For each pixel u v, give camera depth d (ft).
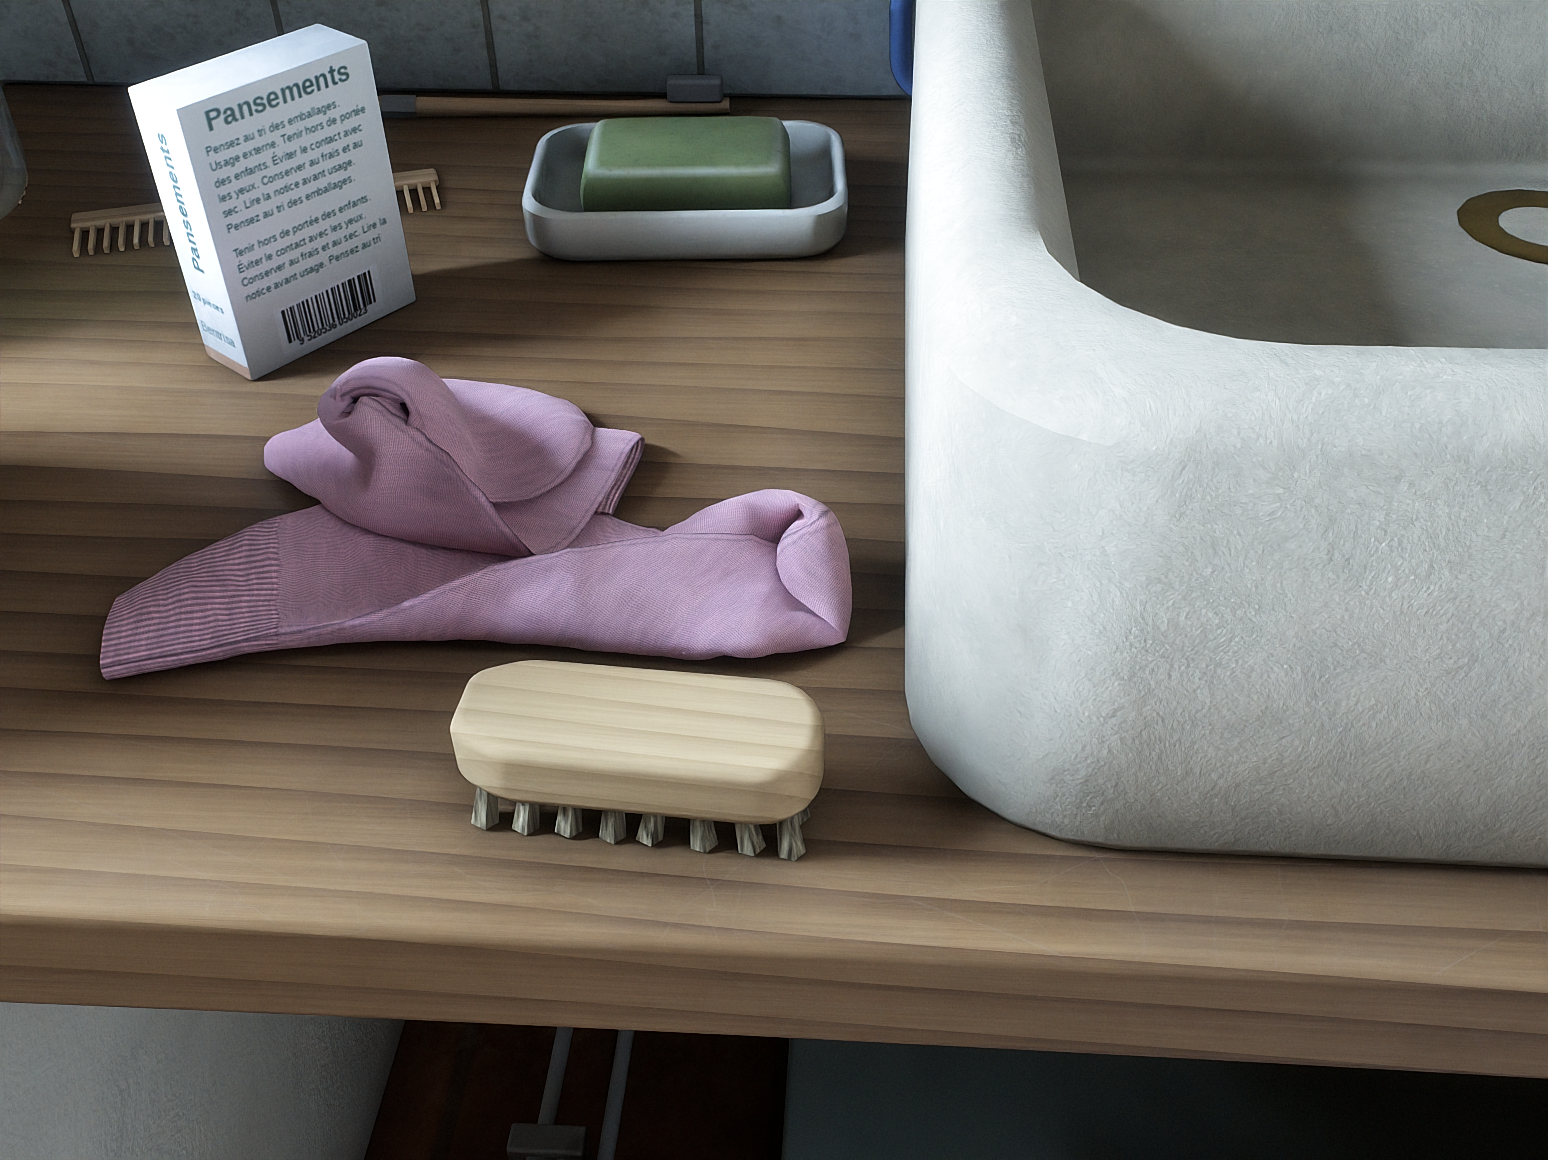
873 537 1.531
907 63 2.162
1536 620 1.025
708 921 1.167
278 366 1.787
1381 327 1.643
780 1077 3.810
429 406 1.489
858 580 1.479
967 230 1.133
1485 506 0.968
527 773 1.171
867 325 1.854
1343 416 0.955
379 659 1.400
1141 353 0.987
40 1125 2.167
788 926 1.162
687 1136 3.671
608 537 1.523
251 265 1.702
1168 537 1.001
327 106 1.694
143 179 2.190
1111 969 1.142
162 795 1.274
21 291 1.940
